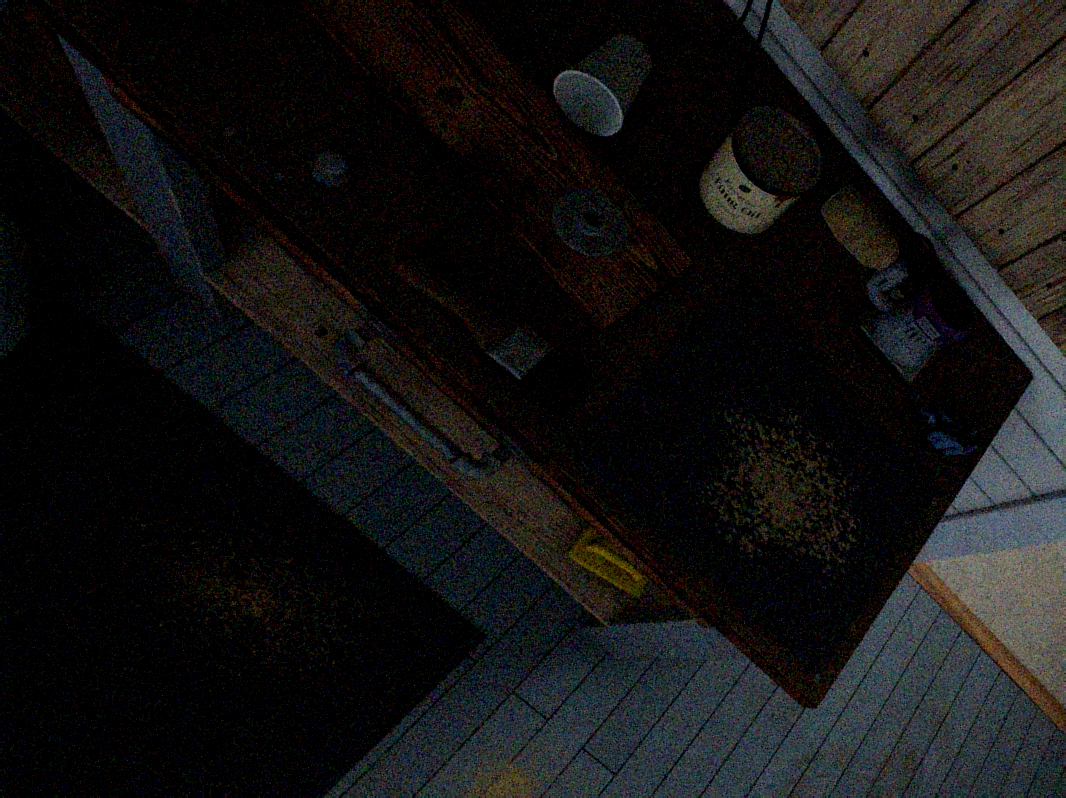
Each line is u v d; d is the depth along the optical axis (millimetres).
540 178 813
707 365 889
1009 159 962
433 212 760
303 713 1262
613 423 807
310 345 1219
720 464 866
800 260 1011
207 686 1206
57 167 1267
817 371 977
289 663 1267
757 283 962
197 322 1315
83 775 1113
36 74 1079
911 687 1959
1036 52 852
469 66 799
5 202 1222
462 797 1358
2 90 1093
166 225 1073
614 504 790
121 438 1222
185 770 1171
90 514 1182
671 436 841
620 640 1404
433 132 761
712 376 889
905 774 1884
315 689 1277
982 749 2038
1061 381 1202
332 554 1335
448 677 1391
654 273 863
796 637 866
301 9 731
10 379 1107
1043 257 1036
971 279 1157
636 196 874
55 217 1250
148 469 1230
